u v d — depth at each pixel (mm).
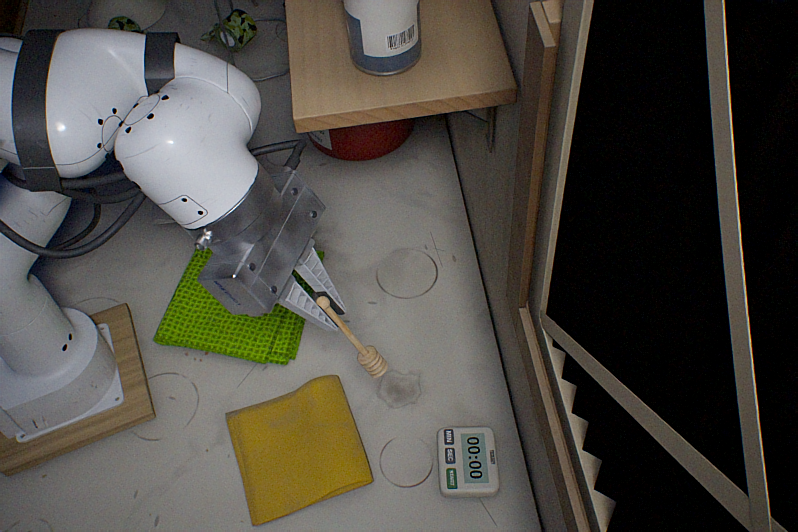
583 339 496
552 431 533
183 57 623
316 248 1199
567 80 415
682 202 320
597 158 410
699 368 324
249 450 1011
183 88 600
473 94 715
